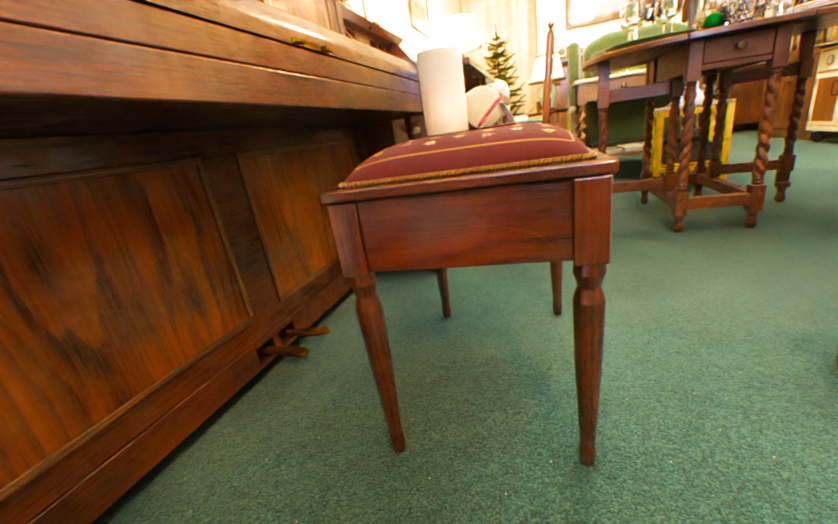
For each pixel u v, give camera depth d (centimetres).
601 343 51.6
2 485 48.7
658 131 221.8
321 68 72.2
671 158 162.7
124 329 63.3
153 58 40.8
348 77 82.3
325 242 121.9
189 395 74.3
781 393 68.6
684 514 51.2
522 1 507.6
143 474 65.3
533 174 44.3
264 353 94.8
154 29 41.0
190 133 76.5
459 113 59.9
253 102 54.8
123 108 42.1
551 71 229.3
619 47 144.7
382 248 53.4
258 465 70.1
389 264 54.1
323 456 69.9
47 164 54.2
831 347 78.2
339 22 130.6
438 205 49.3
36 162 53.1
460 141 50.3
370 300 57.2
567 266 139.7
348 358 100.9
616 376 79.2
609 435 65.2
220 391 81.1
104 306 60.5
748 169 176.1
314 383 92.3
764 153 139.6
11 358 49.9
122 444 62.5
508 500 56.6
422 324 113.1
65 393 55.3
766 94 134.2
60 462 54.6
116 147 63.1
